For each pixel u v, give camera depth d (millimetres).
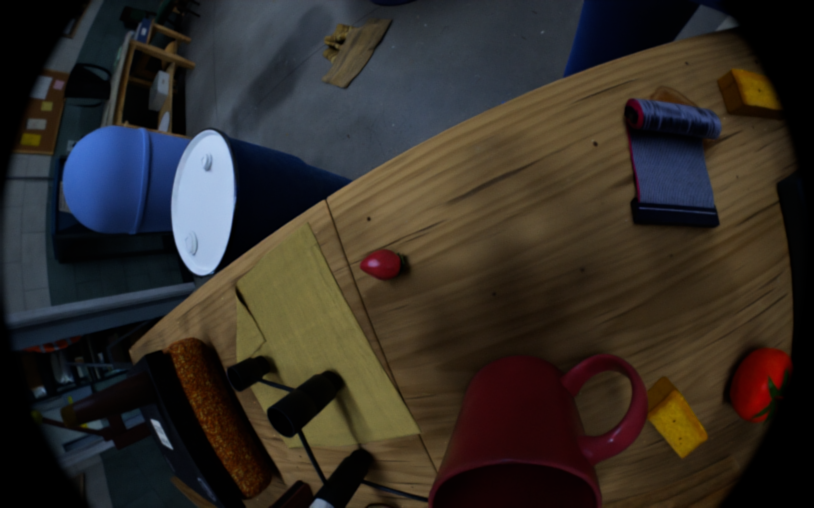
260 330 263
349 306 213
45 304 725
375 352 209
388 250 180
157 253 1579
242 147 567
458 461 91
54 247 744
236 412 297
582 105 136
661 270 125
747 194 89
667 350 123
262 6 1417
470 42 926
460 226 175
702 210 103
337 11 1160
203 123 1718
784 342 70
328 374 215
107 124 1024
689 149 107
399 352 200
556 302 155
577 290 149
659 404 110
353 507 246
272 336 256
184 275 1817
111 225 645
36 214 735
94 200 541
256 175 573
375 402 213
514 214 161
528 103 150
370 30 1041
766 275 83
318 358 232
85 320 1048
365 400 216
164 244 1640
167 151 779
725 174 97
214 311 304
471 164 169
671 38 149
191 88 1841
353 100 1158
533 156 153
